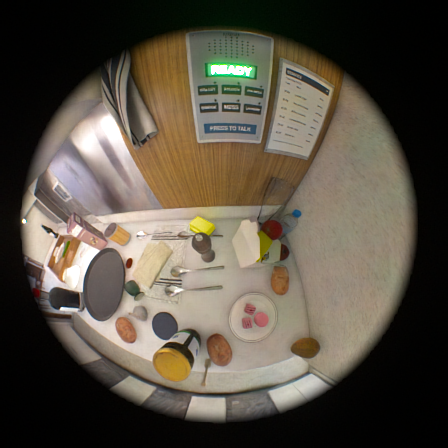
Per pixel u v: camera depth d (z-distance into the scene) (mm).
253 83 79
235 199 370
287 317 224
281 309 243
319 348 94
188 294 284
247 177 289
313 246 254
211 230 393
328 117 101
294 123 143
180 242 390
